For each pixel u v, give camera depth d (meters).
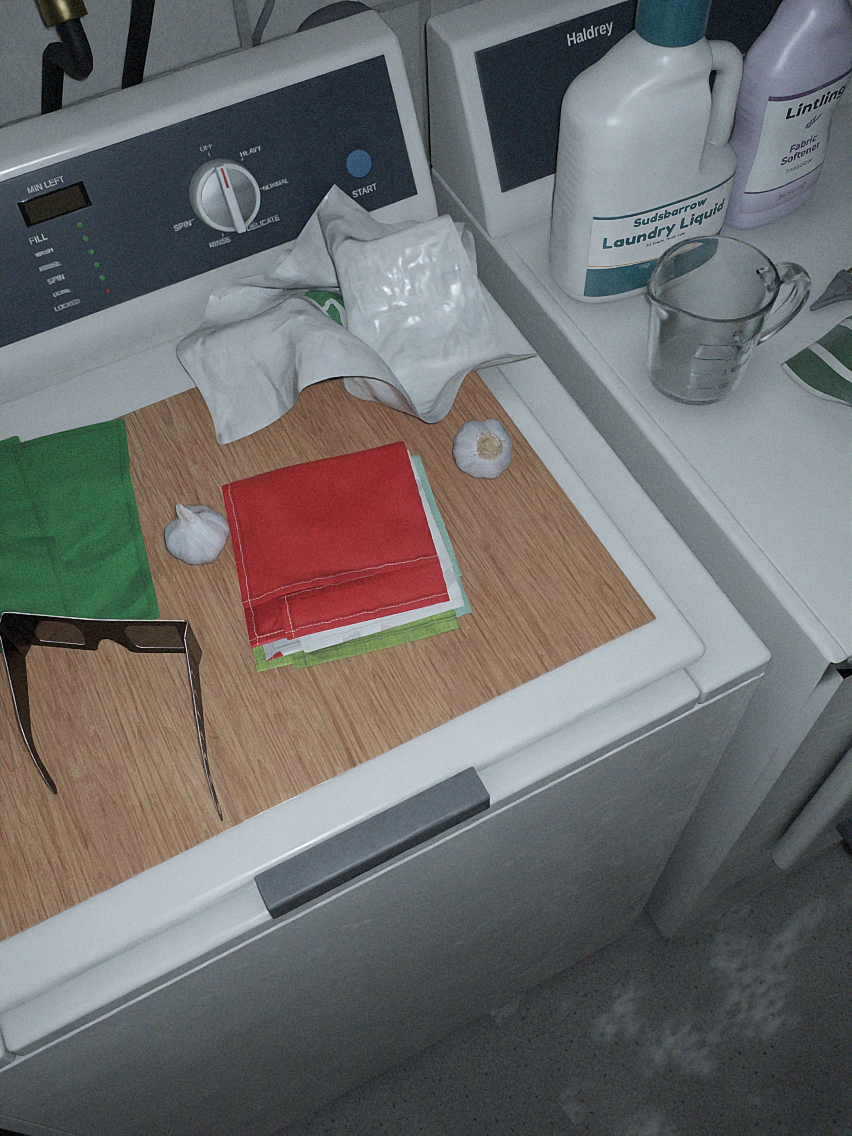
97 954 0.716
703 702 0.847
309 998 0.977
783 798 1.107
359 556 0.851
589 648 0.820
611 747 0.821
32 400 0.974
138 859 0.744
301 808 0.763
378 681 0.811
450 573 0.847
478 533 0.879
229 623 0.842
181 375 0.985
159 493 0.911
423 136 1.298
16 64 1.009
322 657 0.819
